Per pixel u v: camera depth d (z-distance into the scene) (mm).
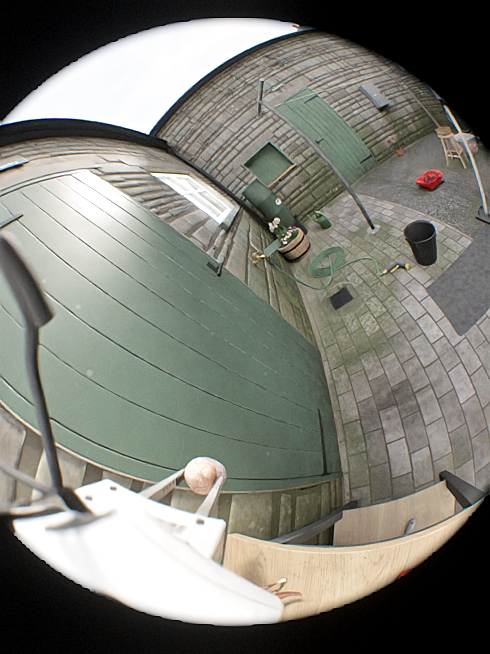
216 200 2319
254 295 1027
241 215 2369
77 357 283
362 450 676
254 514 310
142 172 997
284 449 527
